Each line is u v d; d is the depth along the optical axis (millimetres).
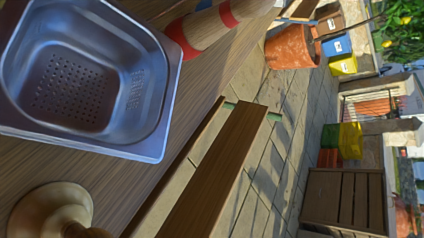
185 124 423
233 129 482
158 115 259
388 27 22959
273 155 2264
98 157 299
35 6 198
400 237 3418
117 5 235
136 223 354
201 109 461
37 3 196
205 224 342
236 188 1742
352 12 4088
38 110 256
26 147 245
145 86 296
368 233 2053
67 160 272
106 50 298
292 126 2726
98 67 313
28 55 253
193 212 357
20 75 246
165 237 334
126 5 361
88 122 294
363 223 2142
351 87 4739
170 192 1275
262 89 2269
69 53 288
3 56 163
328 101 4154
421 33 1739
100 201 294
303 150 2896
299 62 2203
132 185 330
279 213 2214
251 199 1871
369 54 4411
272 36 2408
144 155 236
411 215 3308
